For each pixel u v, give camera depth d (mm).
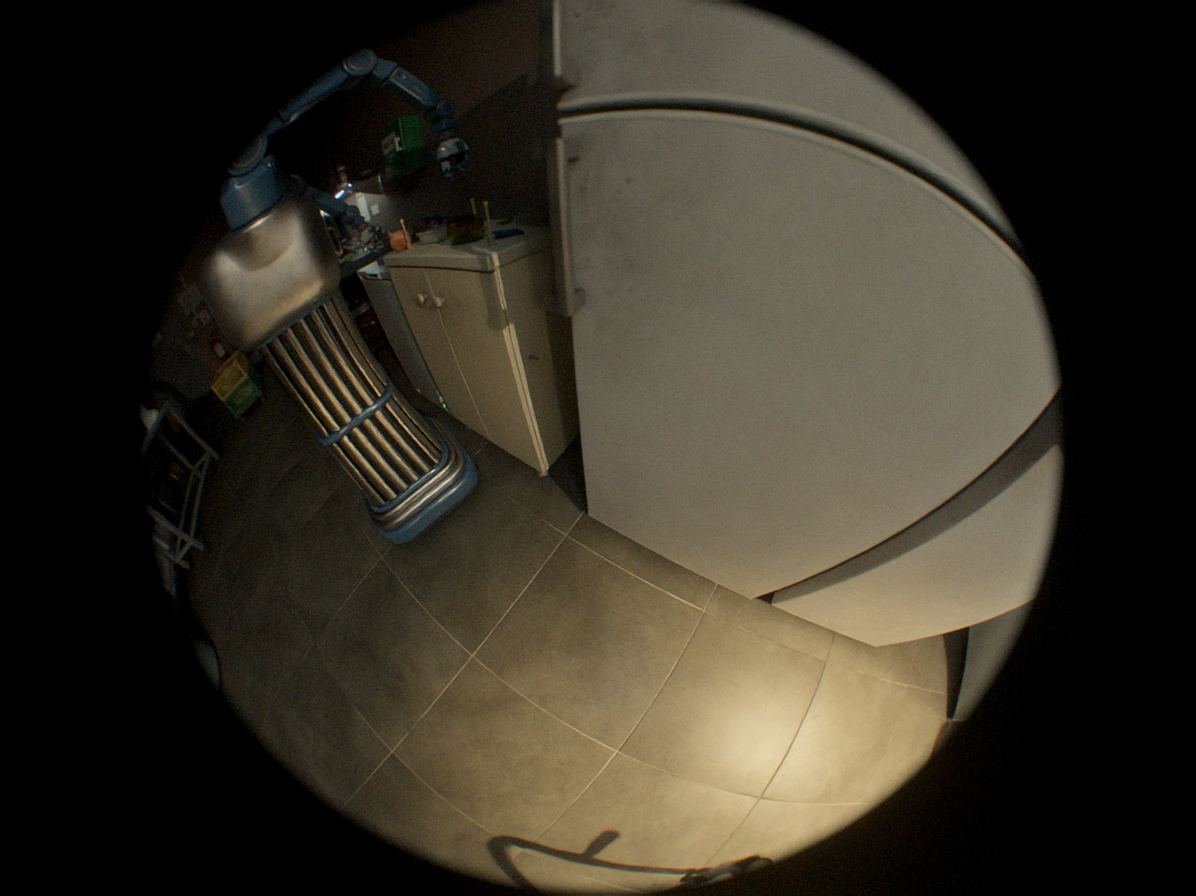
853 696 561
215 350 1502
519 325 678
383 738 488
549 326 781
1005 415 120
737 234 234
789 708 604
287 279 320
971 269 91
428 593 904
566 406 1081
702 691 701
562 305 378
